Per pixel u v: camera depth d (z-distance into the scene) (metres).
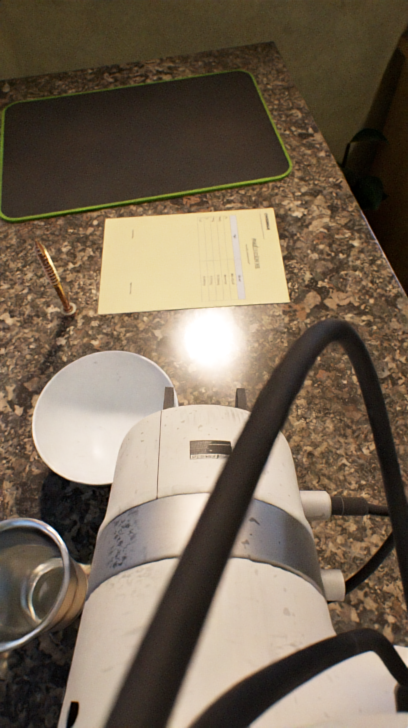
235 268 0.537
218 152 0.640
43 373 0.478
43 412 0.398
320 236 0.558
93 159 0.644
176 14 1.038
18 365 0.484
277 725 0.100
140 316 0.509
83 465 0.403
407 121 1.231
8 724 0.333
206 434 0.177
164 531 0.134
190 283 0.528
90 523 0.400
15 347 0.496
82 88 0.741
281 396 0.054
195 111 0.690
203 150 0.644
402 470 0.411
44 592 0.373
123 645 0.113
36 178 0.629
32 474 0.424
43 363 0.484
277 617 0.118
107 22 1.027
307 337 0.067
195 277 0.533
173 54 1.105
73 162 0.643
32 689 0.343
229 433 0.179
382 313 0.497
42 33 1.023
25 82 0.756
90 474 0.395
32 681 0.345
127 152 0.649
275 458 0.179
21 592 0.363
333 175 0.611
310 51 1.157
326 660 0.073
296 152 0.639
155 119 0.684
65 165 0.640
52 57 1.065
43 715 0.335
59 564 0.383
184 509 0.138
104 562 0.140
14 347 0.496
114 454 0.418
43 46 1.044
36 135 0.677
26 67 1.071
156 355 0.483
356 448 0.423
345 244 0.549
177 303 0.515
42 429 0.392
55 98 0.723
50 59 1.067
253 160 0.628
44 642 0.357
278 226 0.569
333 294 0.513
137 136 0.666
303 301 0.510
